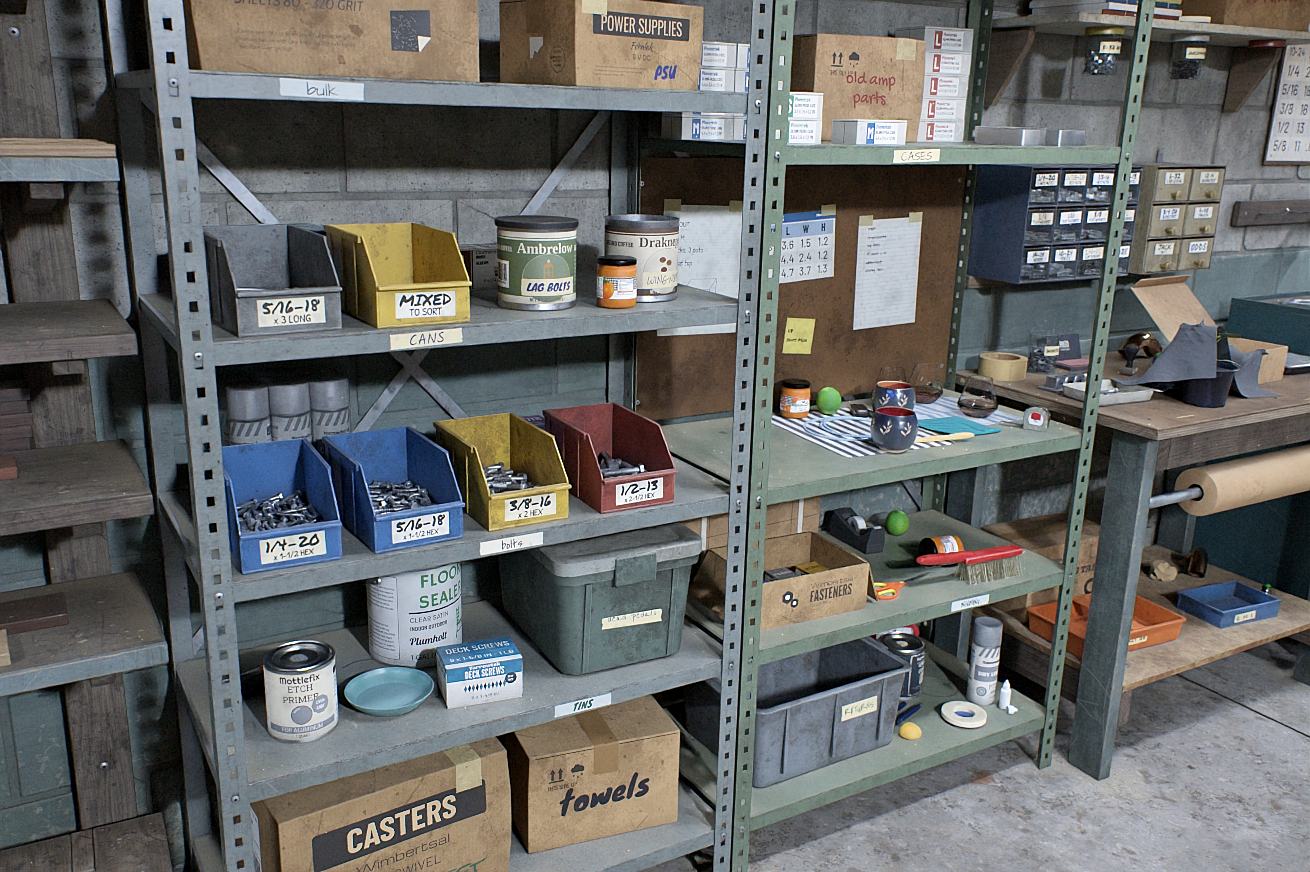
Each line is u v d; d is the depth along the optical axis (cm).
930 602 236.1
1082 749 266.7
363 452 189.1
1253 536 331.7
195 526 156.2
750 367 195.1
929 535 274.3
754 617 209.9
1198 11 275.7
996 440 239.0
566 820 211.2
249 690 191.4
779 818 227.1
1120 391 266.0
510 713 188.5
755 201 187.2
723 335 245.6
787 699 267.2
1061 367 290.7
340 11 153.0
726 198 237.3
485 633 216.9
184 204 143.3
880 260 262.9
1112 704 258.9
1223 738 284.0
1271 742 282.9
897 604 234.7
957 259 275.6
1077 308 305.0
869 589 234.5
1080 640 270.3
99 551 188.8
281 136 191.4
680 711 261.5
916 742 251.3
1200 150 314.6
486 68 206.5
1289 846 242.5
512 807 219.9
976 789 259.1
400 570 171.2
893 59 227.4
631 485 190.2
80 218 179.4
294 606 213.2
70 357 150.5
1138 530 247.5
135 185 180.9
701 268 238.3
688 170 231.0
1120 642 254.5
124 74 164.4
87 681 193.0
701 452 225.1
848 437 237.7
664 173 228.3
